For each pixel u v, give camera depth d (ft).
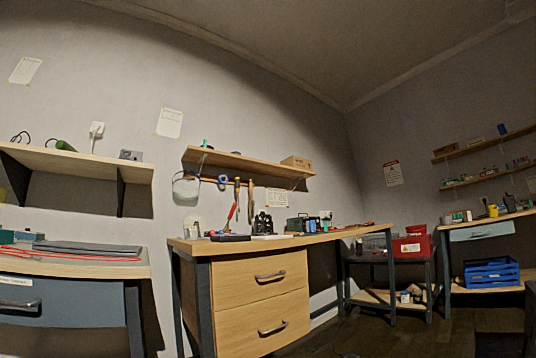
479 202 3.750
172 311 2.558
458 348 1.831
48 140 1.925
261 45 5.154
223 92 4.500
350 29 4.452
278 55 5.564
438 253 4.547
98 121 2.614
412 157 5.763
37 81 1.948
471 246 3.740
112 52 2.951
